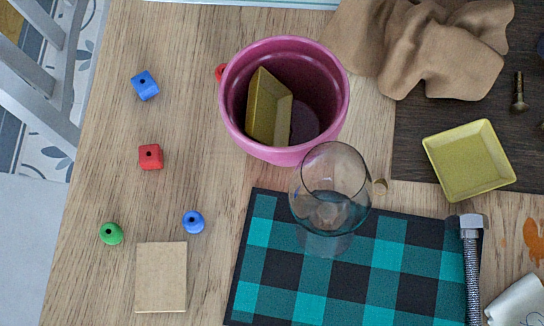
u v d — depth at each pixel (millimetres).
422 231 787
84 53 1733
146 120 852
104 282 790
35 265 1101
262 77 776
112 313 779
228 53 876
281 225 798
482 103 835
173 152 837
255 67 769
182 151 837
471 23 802
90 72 1206
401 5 833
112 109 859
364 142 828
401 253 780
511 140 818
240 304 771
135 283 763
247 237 795
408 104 839
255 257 787
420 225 790
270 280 778
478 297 742
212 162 830
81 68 1720
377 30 872
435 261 776
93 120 856
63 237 810
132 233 807
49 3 1786
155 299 756
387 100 844
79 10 1128
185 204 815
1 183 1148
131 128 850
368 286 771
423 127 829
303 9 891
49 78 1051
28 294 1086
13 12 1784
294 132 826
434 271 772
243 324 764
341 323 759
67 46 1088
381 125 834
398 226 791
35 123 1003
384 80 825
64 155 1648
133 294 784
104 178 831
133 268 794
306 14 888
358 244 786
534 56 851
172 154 836
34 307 1079
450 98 839
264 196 810
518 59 851
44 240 1113
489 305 749
